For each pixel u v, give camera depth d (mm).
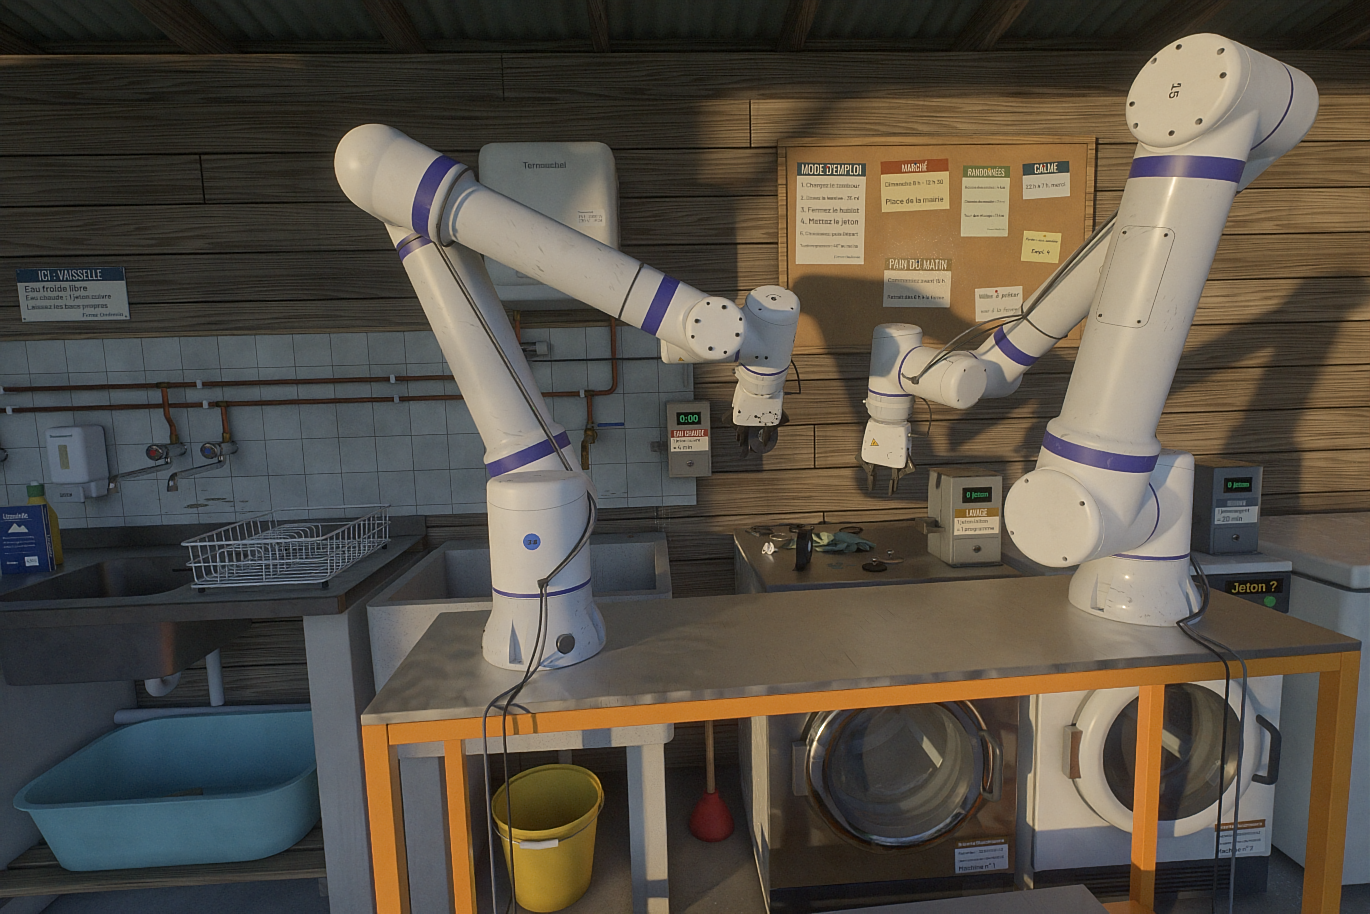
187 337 1954
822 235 2018
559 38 2178
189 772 1932
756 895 1714
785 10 2065
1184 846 1627
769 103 1983
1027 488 1078
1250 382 2155
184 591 1539
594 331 2015
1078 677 987
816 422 2092
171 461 1937
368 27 2072
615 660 1034
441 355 1998
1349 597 1576
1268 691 1595
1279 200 2097
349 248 1961
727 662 1015
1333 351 2157
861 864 1585
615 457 2059
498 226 1009
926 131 2016
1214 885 1015
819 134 2000
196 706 2080
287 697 2093
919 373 1304
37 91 1908
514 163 1666
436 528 2063
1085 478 1010
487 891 1753
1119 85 2070
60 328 1942
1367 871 1645
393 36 1882
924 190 2020
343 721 1537
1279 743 1510
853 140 1988
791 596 1308
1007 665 977
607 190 1691
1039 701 1570
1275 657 1019
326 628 1512
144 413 1970
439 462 2032
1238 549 1630
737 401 1352
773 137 1994
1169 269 912
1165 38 2045
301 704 2020
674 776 2236
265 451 2000
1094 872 1623
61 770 1703
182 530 2007
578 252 1023
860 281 2039
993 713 1563
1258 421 2170
